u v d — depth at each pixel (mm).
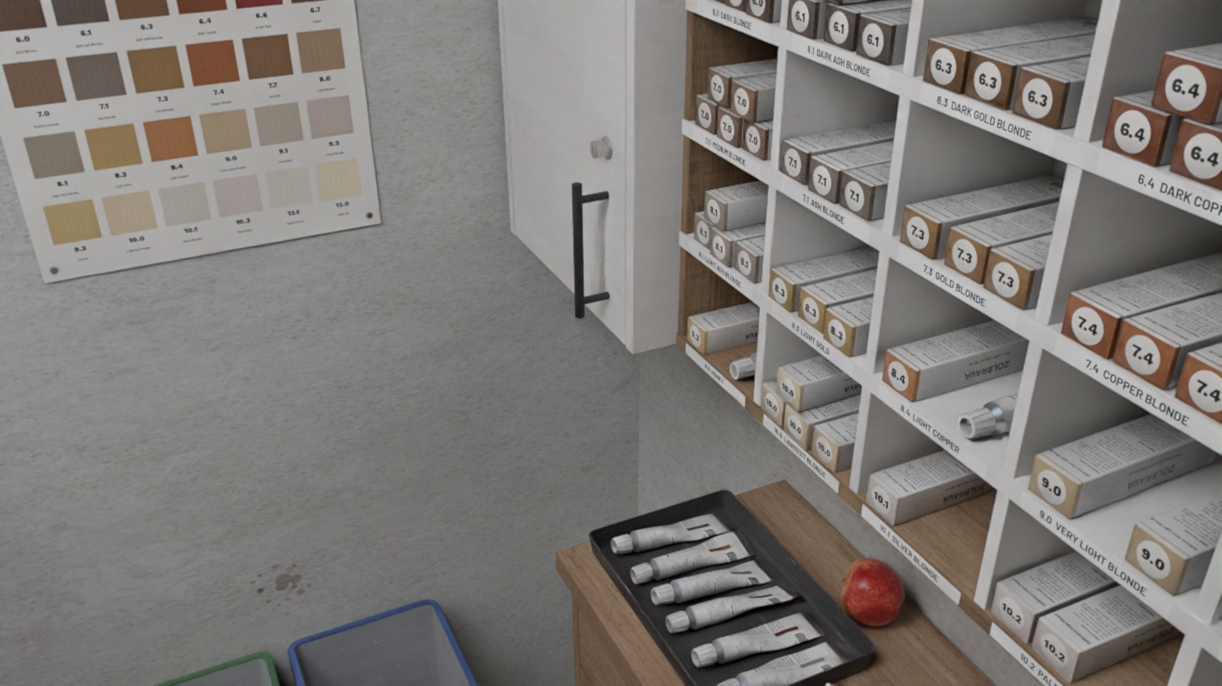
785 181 961
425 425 1665
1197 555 659
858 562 1182
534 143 1390
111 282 1358
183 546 1573
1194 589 677
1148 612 793
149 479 1502
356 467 1644
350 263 1489
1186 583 669
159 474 1505
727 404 1538
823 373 1033
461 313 1603
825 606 1197
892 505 924
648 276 1205
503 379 1691
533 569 1903
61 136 1255
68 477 1449
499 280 1607
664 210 1174
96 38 1225
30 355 1355
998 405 818
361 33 1357
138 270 1366
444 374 1638
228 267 1416
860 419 939
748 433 1499
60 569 1504
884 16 815
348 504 1668
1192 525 683
